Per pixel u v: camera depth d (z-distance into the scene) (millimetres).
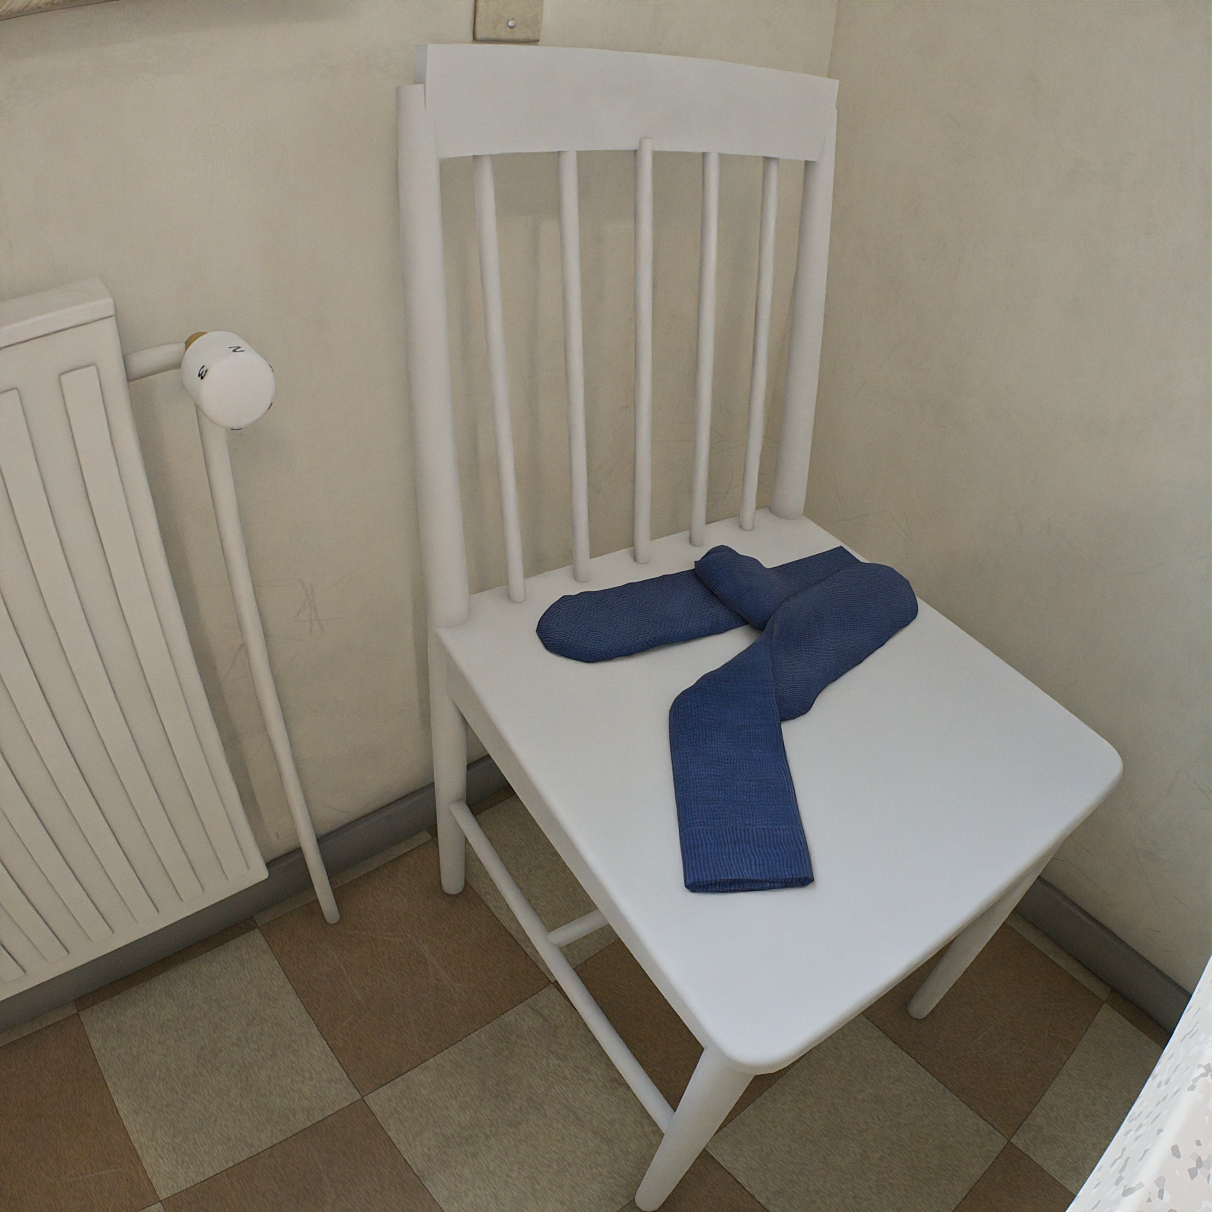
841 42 764
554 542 923
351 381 652
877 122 777
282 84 479
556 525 910
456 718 726
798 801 538
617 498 954
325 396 643
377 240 598
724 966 436
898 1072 792
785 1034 403
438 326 534
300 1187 643
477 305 692
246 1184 634
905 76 728
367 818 947
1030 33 605
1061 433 753
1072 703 838
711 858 486
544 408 808
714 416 991
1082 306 686
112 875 611
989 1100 757
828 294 920
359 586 772
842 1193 679
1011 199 700
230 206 507
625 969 891
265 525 668
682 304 853
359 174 556
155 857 640
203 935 847
